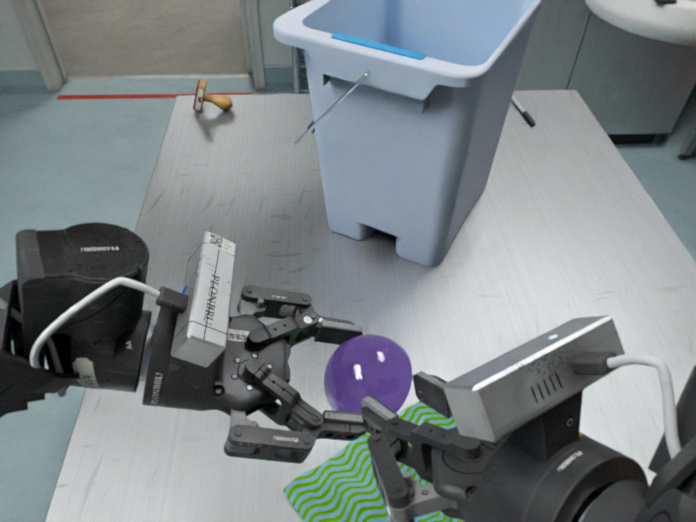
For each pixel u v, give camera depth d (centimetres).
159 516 60.5
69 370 37.2
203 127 114.6
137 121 285.9
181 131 113.4
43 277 31.8
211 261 37.2
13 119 285.5
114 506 61.2
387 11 90.8
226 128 114.5
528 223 95.2
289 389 40.5
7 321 33.7
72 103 297.4
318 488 61.9
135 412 69.2
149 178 252.7
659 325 80.1
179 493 62.3
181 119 116.6
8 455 160.6
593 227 94.7
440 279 85.7
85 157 263.3
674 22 50.3
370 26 87.5
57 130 279.0
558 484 24.9
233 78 319.3
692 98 311.1
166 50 342.8
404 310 81.3
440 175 74.0
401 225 83.9
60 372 36.7
